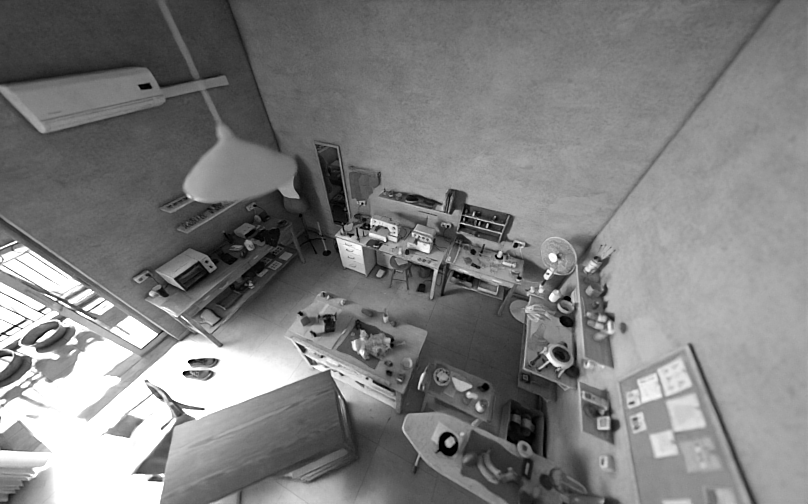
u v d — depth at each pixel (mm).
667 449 1143
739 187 1224
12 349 3003
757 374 923
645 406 1332
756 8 1384
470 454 1584
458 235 3302
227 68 2678
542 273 3160
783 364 862
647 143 1939
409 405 2618
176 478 1476
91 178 2023
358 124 2824
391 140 2790
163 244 2623
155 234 2533
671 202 1657
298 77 2741
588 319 1949
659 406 1252
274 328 3229
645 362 1444
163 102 2182
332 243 4397
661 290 1499
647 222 1836
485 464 1579
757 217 1098
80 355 2959
